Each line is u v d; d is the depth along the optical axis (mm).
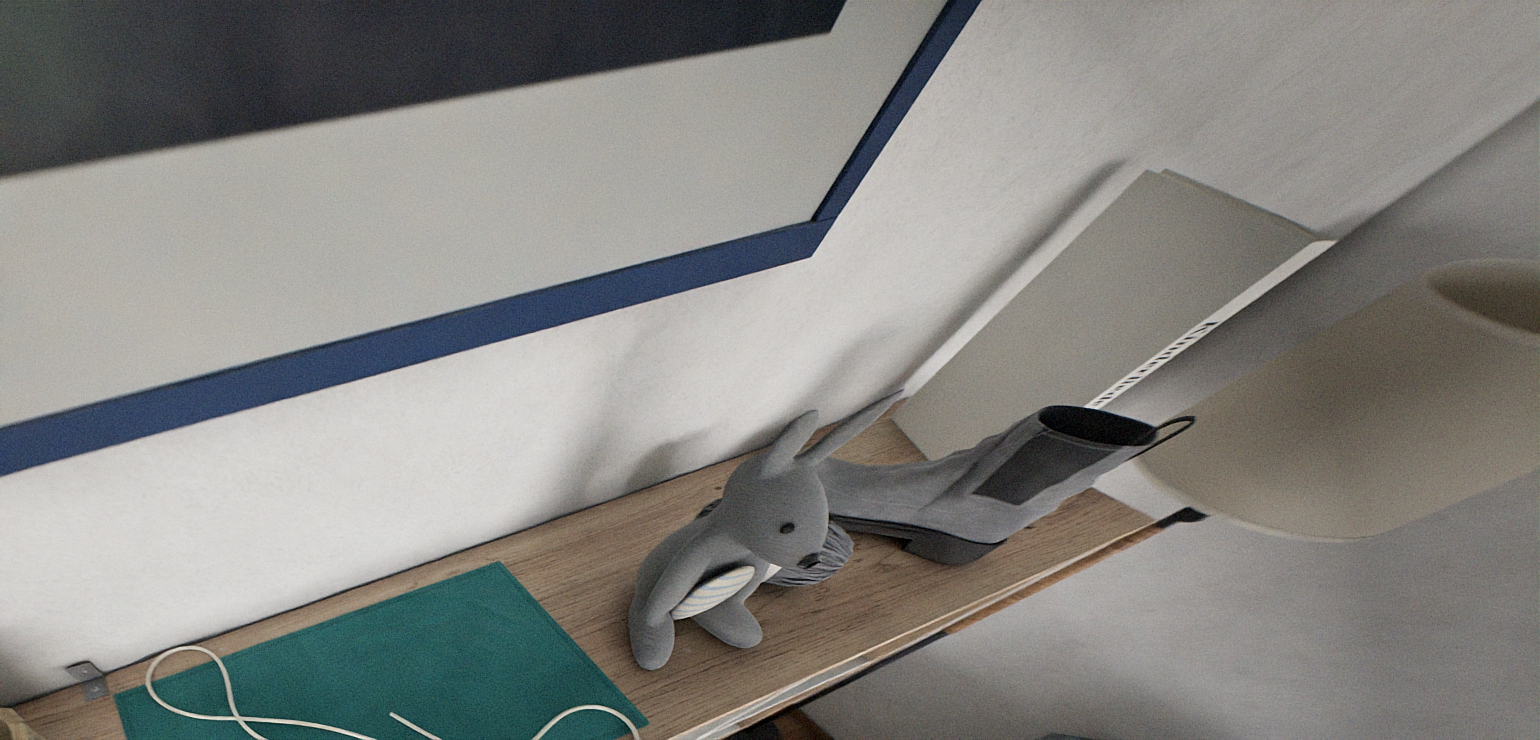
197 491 367
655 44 237
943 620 745
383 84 213
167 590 441
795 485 344
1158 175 435
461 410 400
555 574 547
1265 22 387
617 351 412
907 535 531
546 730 450
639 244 321
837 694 1849
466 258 286
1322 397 702
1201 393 976
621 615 516
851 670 871
